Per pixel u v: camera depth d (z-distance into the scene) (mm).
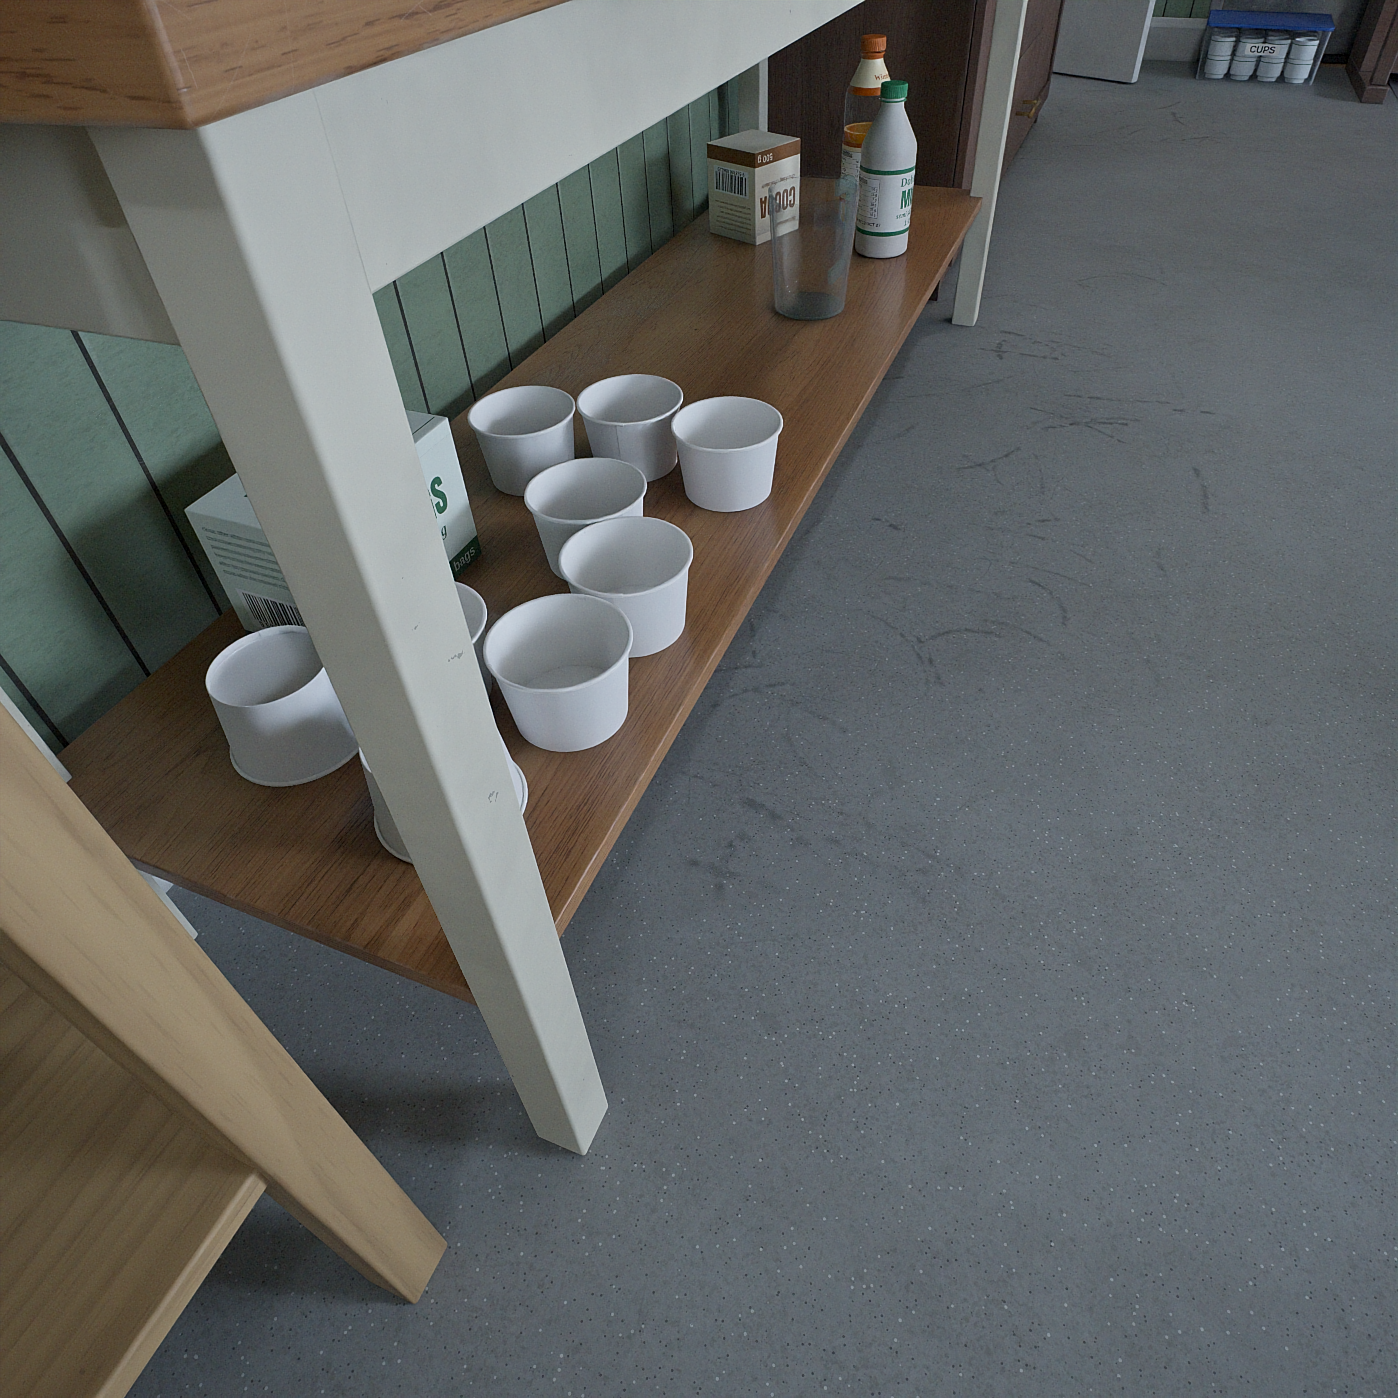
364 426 307
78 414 751
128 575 829
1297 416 1528
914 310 1313
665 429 974
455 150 330
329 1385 631
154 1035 372
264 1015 835
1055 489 1398
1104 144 2740
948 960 845
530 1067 631
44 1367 411
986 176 1645
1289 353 1696
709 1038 802
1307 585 1209
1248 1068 761
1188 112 2981
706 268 1467
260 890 645
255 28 202
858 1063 780
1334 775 978
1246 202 2316
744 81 1691
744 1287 665
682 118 1617
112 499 797
